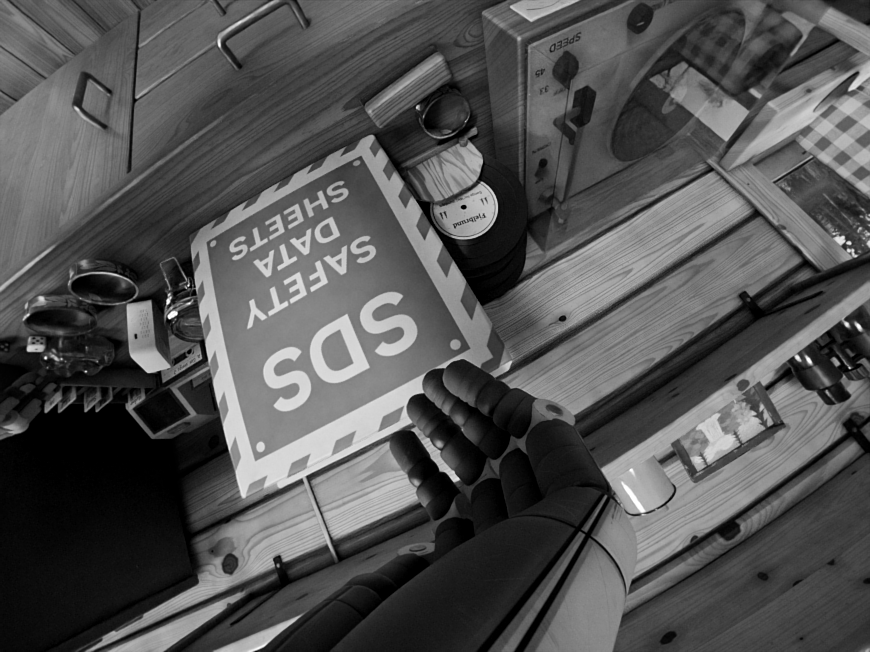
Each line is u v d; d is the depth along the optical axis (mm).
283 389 261
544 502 54
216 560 563
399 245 296
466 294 272
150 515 535
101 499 476
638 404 499
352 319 276
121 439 559
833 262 499
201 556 571
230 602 533
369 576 86
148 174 262
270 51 299
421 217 304
